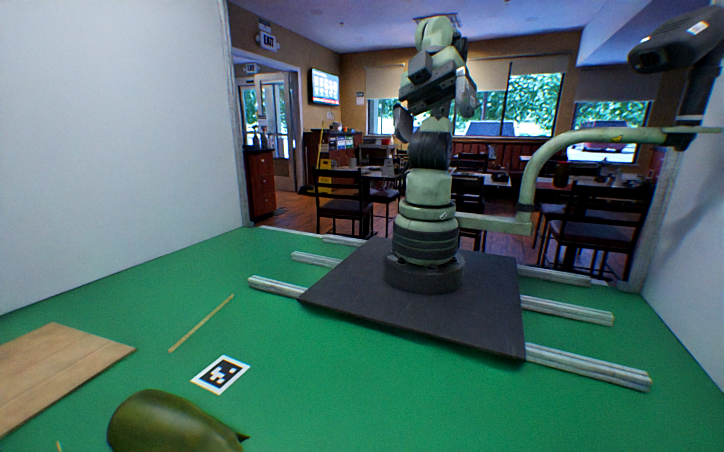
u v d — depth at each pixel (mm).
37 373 437
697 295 496
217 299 638
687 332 507
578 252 2899
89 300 629
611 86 4656
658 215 627
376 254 805
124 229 754
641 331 548
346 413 385
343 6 3817
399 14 4065
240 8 3852
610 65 4609
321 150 5308
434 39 487
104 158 697
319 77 5469
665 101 4472
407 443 349
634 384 422
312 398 406
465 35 4940
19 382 422
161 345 502
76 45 628
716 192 484
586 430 366
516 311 558
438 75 442
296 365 462
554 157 3941
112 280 712
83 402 397
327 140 5231
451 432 362
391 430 364
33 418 374
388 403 399
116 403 396
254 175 3542
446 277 605
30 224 599
